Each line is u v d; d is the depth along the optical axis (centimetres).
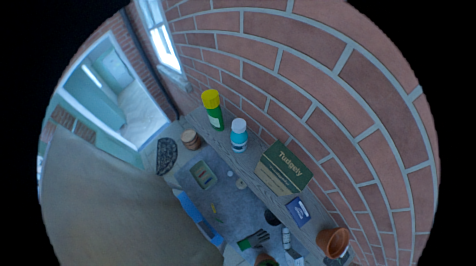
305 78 16.4
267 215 80.5
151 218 44.9
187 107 123.0
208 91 33.6
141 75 89.4
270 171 31.8
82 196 14.3
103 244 13.8
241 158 47.7
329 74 11.9
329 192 33.7
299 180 26.2
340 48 6.5
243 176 45.9
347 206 28.3
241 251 74.1
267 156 27.7
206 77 43.2
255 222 79.6
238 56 22.9
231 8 8.9
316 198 43.5
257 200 83.6
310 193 43.9
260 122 41.3
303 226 40.6
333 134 20.4
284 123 31.9
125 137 200.6
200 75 45.2
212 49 25.5
